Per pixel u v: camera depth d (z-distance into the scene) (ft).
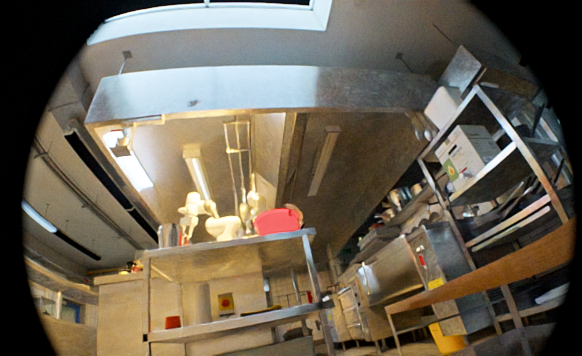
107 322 4.131
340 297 12.663
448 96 5.093
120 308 4.289
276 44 7.818
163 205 10.461
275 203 10.550
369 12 7.325
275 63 8.442
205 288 4.105
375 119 8.907
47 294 14.530
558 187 4.499
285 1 8.161
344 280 18.177
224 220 5.904
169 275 3.963
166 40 6.820
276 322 3.563
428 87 7.564
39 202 11.340
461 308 4.615
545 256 0.760
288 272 23.883
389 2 7.070
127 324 4.187
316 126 8.640
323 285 23.796
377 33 8.053
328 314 13.517
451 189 5.535
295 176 11.064
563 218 3.044
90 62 6.521
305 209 14.283
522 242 5.597
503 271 1.021
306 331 4.447
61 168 9.960
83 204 11.843
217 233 5.961
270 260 4.376
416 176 13.935
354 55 8.724
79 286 7.720
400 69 9.609
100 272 20.175
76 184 11.171
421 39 8.464
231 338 4.387
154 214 8.880
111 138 6.207
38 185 10.271
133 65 7.188
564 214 3.020
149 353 2.630
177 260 3.442
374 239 10.920
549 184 3.238
